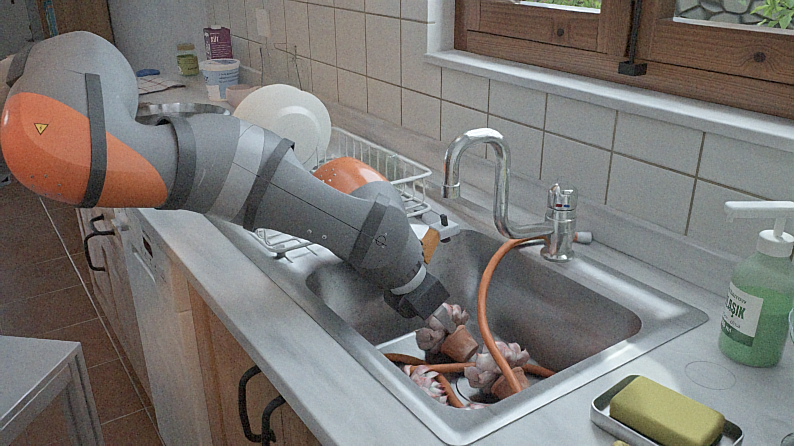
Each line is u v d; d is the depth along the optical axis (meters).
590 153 1.107
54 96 0.728
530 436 0.688
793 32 0.875
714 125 0.901
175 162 0.787
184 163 0.791
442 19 1.406
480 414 0.716
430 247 1.040
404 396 0.745
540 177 1.218
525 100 1.204
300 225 0.868
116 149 0.747
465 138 0.861
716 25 0.944
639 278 0.994
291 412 0.889
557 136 1.160
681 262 0.984
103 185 0.748
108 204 0.782
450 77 1.368
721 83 0.964
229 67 2.012
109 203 0.780
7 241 3.270
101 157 0.735
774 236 0.753
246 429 0.949
